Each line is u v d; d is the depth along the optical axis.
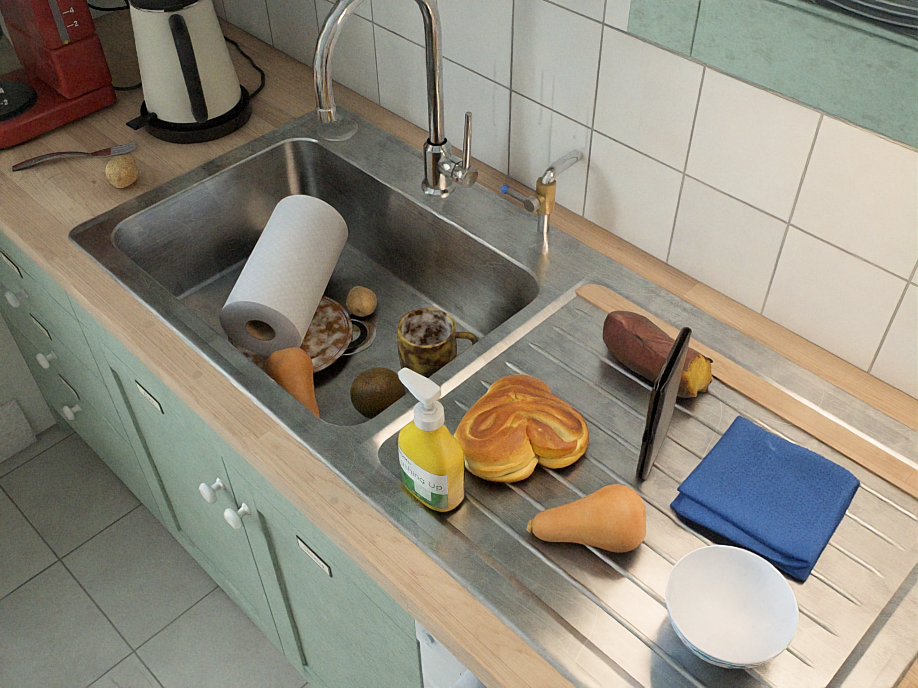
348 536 0.975
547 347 1.174
